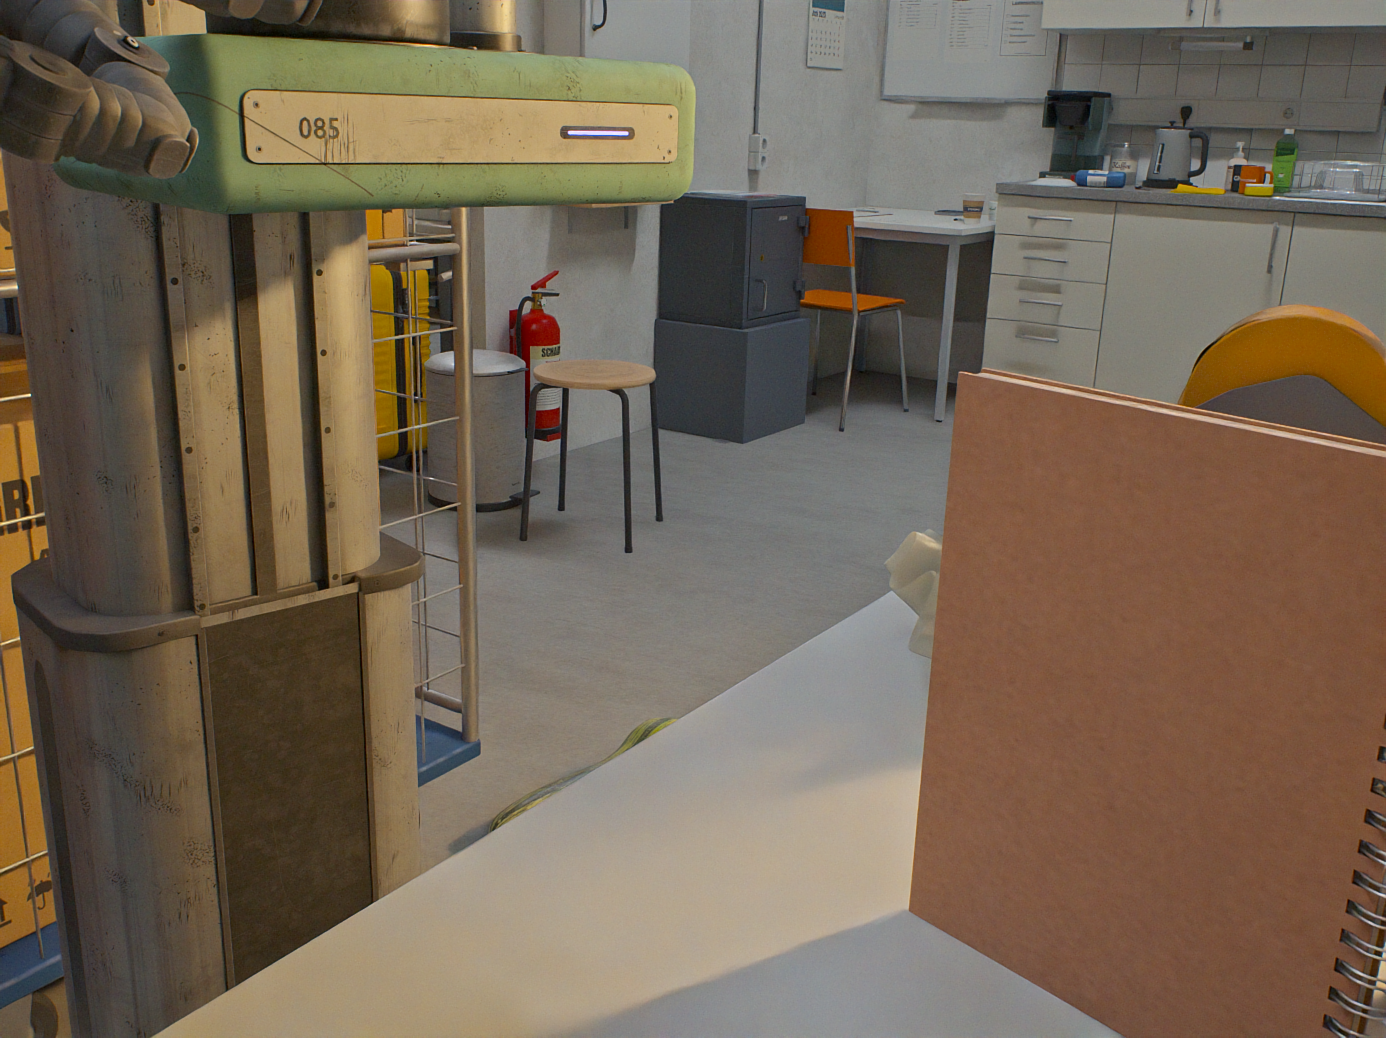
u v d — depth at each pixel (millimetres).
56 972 1476
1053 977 401
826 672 632
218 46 659
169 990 1034
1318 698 323
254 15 270
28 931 1508
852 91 5609
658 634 2930
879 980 407
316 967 405
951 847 423
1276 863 339
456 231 1777
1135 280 4738
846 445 4675
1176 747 355
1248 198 4444
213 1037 373
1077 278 4856
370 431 1058
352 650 1066
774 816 500
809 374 5778
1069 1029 388
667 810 502
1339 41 4700
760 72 4966
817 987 403
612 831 486
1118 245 4745
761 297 4628
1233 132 4966
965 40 5467
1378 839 318
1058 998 401
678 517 3782
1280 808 336
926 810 428
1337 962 334
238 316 946
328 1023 380
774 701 598
